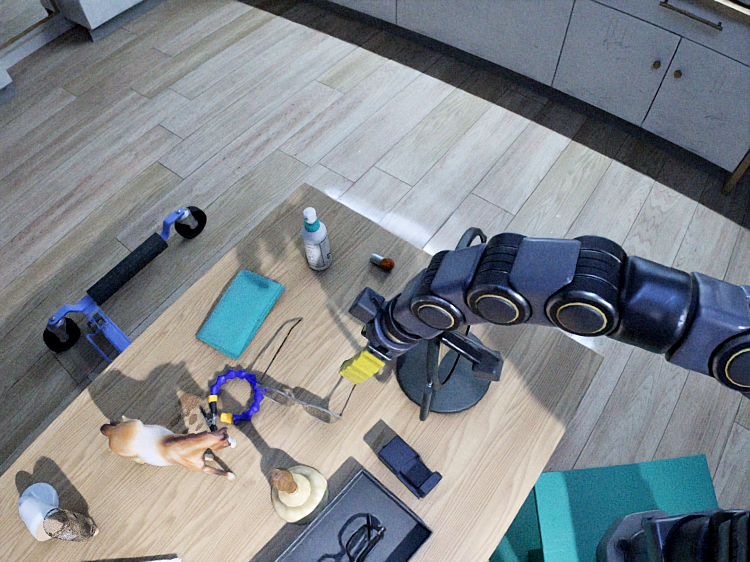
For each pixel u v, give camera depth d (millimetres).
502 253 335
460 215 1902
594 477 814
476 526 642
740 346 266
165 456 584
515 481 675
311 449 703
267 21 2713
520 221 1885
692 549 528
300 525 644
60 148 2158
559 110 2253
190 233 1835
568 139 2142
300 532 639
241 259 889
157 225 1888
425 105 2267
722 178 2003
